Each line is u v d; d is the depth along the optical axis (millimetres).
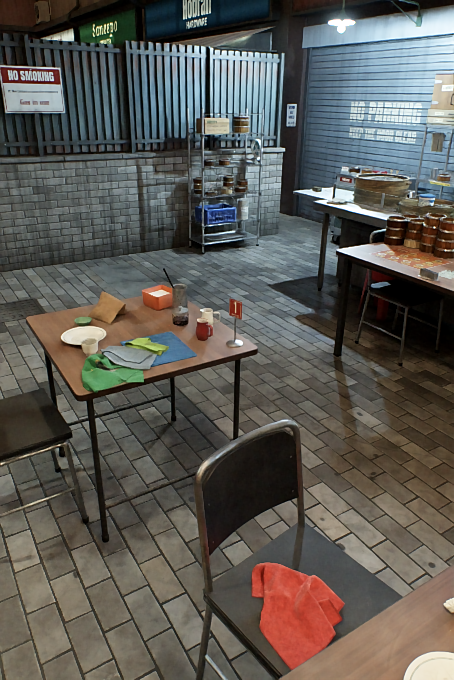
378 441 2792
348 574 1439
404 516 2292
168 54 5487
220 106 6041
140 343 2069
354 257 3273
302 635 1270
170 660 1689
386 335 4058
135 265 5615
